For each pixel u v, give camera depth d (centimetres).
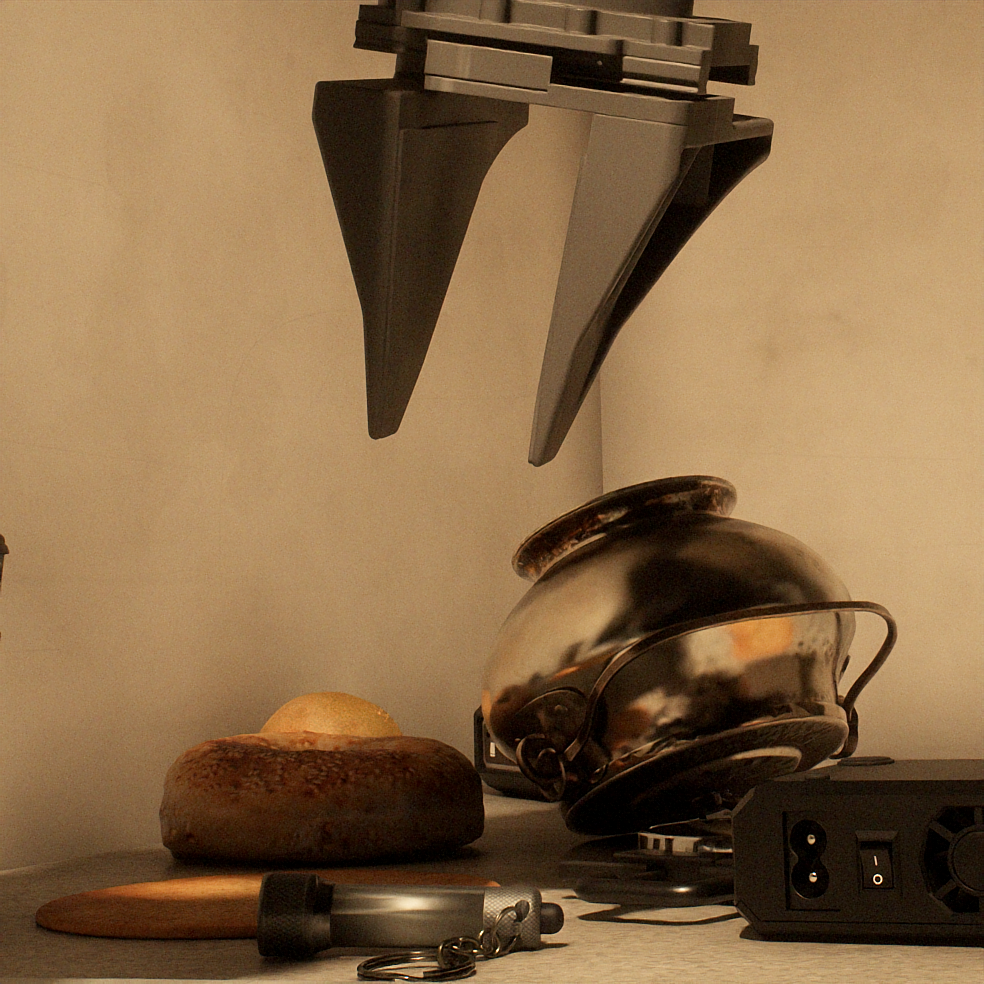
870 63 124.3
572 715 85.7
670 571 85.8
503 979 61.3
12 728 89.4
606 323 66.5
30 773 90.0
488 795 107.8
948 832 64.3
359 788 85.1
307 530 105.4
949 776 65.8
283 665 103.2
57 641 91.8
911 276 122.3
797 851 66.0
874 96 124.0
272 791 85.4
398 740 89.7
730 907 72.3
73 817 91.7
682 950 64.9
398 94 64.3
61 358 93.4
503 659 87.2
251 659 101.5
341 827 84.7
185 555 98.5
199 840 85.3
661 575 85.7
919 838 64.5
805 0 126.0
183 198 100.3
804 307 124.1
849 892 65.0
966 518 119.9
